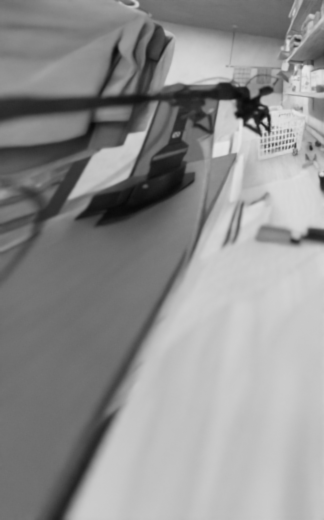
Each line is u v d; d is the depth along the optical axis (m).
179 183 0.688
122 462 0.245
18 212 1.907
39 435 0.293
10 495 0.270
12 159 0.626
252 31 2.968
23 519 0.258
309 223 0.433
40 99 0.278
